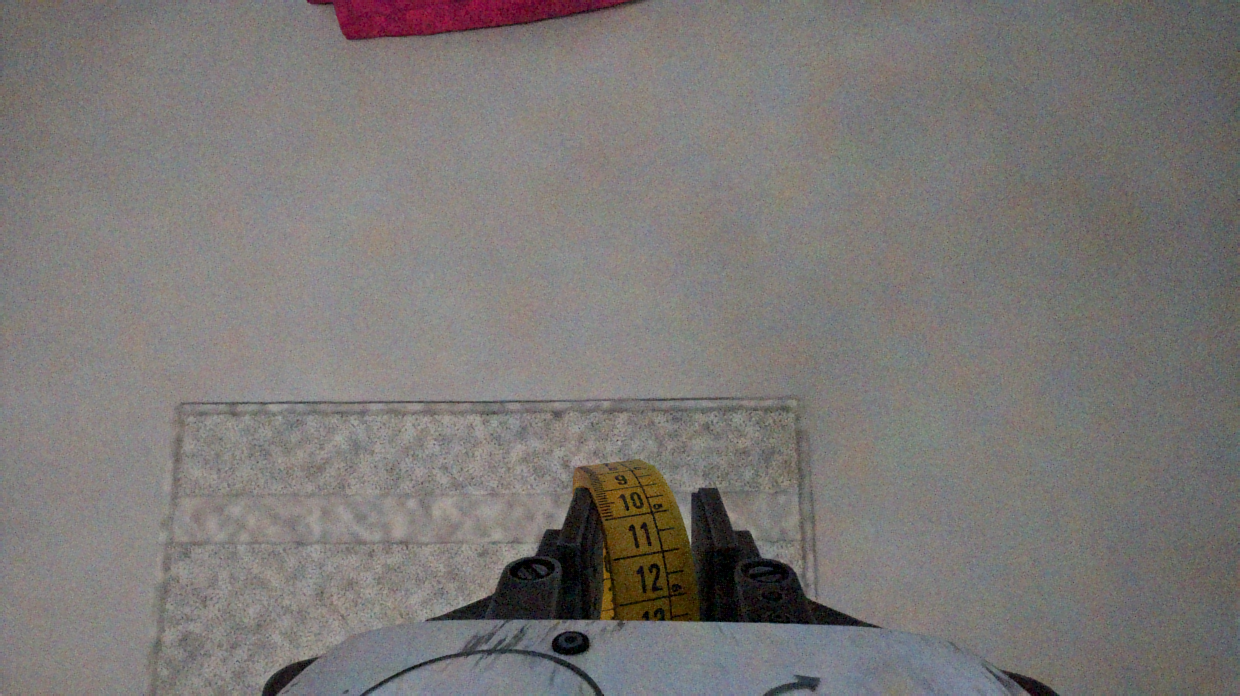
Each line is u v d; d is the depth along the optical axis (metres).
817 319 0.378
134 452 0.370
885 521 0.355
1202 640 0.341
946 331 0.376
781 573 0.118
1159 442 0.361
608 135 0.403
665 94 0.408
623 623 0.086
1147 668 0.339
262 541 0.355
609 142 0.403
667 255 0.388
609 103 0.408
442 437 0.364
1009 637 0.343
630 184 0.397
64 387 0.378
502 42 0.418
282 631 0.346
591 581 0.128
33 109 0.414
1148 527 0.353
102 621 0.352
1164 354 0.371
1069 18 0.414
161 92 0.415
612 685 0.069
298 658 0.343
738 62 0.412
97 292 0.389
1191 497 0.355
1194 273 0.380
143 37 0.423
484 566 0.350
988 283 0.381
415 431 0.365
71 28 0.425
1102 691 0.337
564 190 0.397
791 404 0.365
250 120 0.410
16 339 0.384
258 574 0.352
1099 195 0.390
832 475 0.361
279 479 0.361
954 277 0.382
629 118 0.406
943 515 0.356
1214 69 0.405
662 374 0.374
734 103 0.406
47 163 0.406
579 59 0.414
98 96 0.415
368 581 0.350
